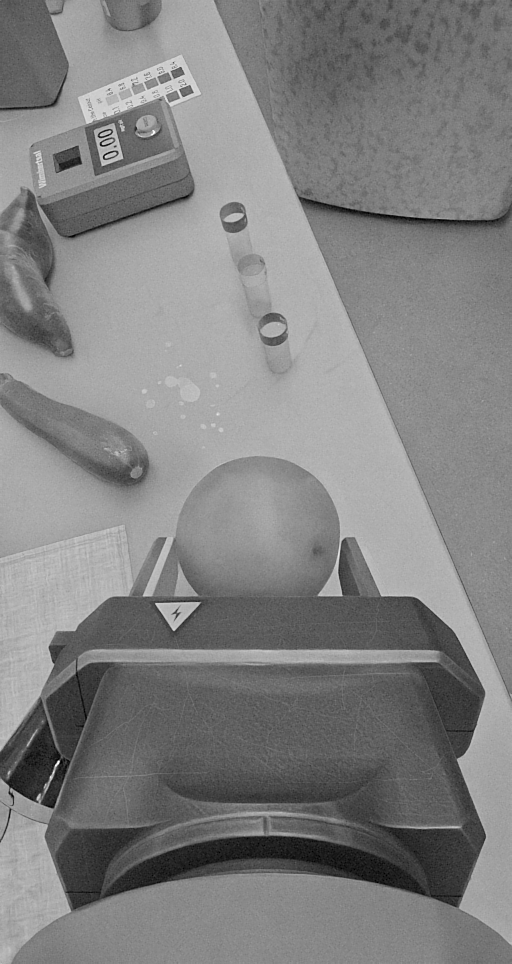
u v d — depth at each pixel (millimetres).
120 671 120
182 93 615
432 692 126
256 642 125
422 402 1376
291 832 80
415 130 1290
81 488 459
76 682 125
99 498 453
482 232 1526
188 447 455
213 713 109
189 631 129
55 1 719
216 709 110
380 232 1588
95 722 107
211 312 500
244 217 459
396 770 97
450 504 1273
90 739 103
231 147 572
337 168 1475
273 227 523
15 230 490
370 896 64
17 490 469
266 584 177
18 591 435
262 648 123
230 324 492
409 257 1539
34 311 477
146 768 97
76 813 89
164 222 551
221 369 477
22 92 633
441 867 93
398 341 1450
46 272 528
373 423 434
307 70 1258
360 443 429
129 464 407
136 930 62
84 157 524
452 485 1288
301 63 1249
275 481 183
